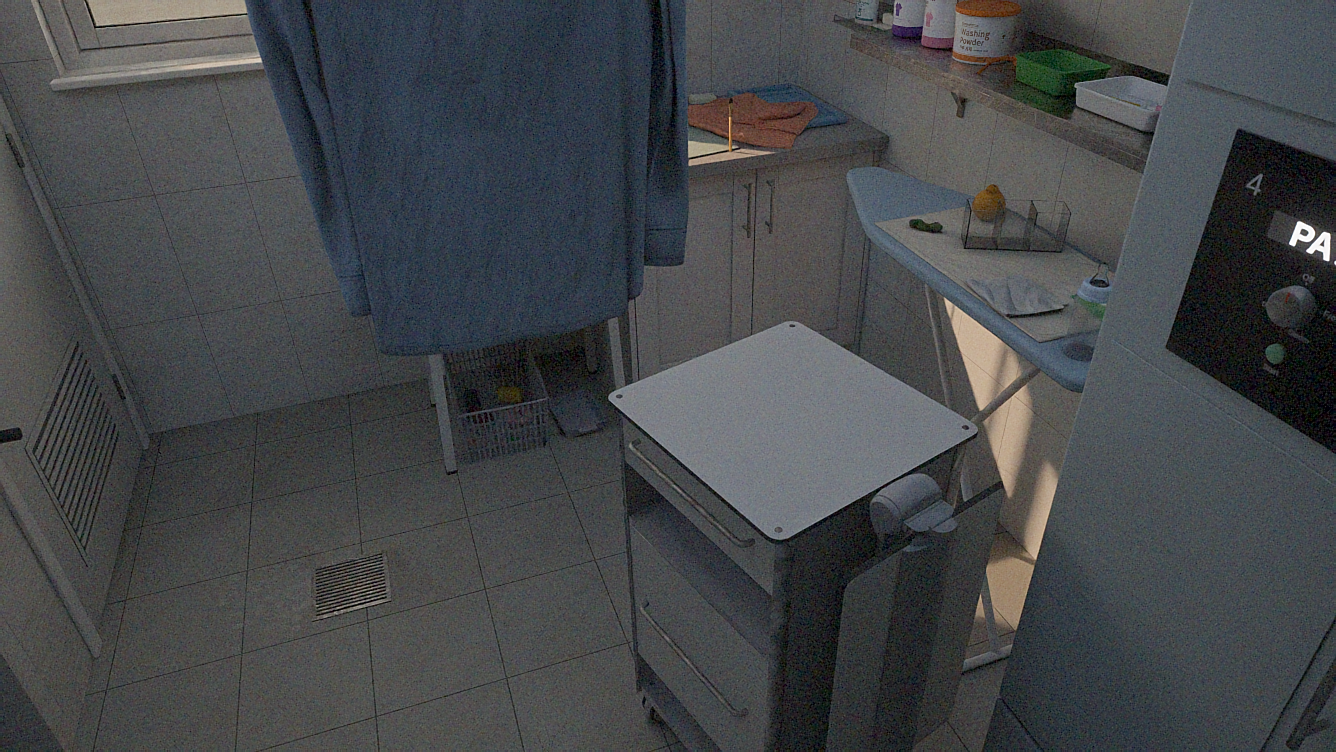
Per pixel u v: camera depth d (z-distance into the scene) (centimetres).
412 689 207.8
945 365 205.0
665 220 111.9
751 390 152.5
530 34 97.0
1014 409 232.6
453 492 266.8
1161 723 116.4
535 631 221.3
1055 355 151.2
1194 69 92.6
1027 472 232.8
